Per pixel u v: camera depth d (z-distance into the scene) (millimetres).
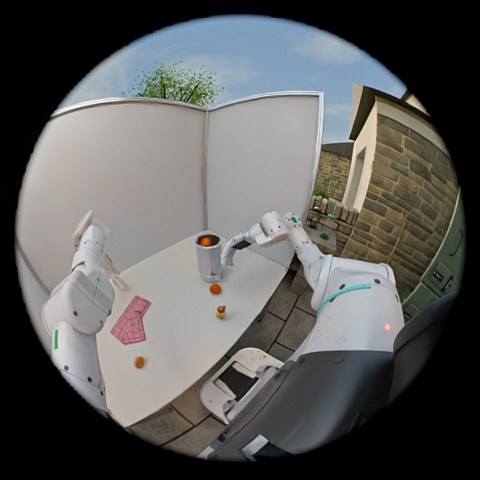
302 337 956
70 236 268
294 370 58
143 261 682
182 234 906
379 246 939
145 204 599
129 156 411
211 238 604
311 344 76
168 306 474
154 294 509
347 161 3093
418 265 555
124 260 580
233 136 605
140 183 527
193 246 868
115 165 373
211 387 391
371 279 81
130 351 253
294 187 551
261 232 444
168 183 667
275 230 418
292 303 1318
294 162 498
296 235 453
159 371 232
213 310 494
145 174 528
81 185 262
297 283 1367
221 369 501
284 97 353
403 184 539
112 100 160
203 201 953
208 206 970
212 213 973
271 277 681
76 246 193
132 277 561
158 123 431
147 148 466
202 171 827
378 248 950
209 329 418
